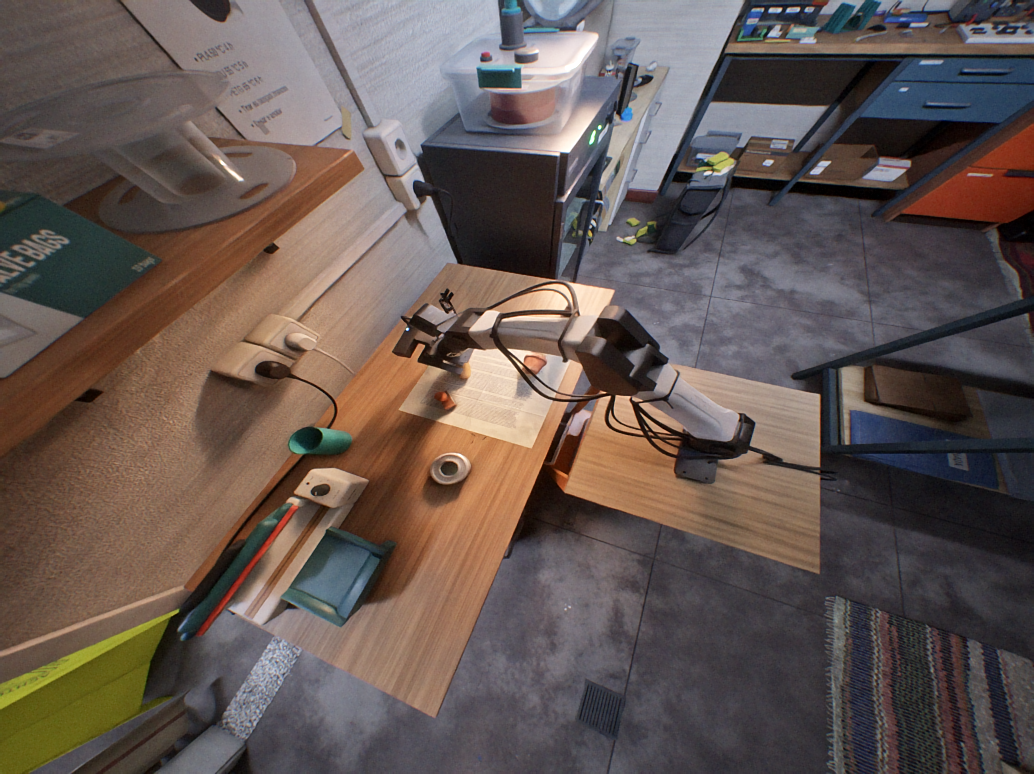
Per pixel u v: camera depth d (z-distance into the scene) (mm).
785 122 2008
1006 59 1270
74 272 185
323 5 384
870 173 1881
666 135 1798
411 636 451
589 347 274
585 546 1181
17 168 250
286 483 579
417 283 835
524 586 1130
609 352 280
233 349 457
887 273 1755
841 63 1695
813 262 1838
